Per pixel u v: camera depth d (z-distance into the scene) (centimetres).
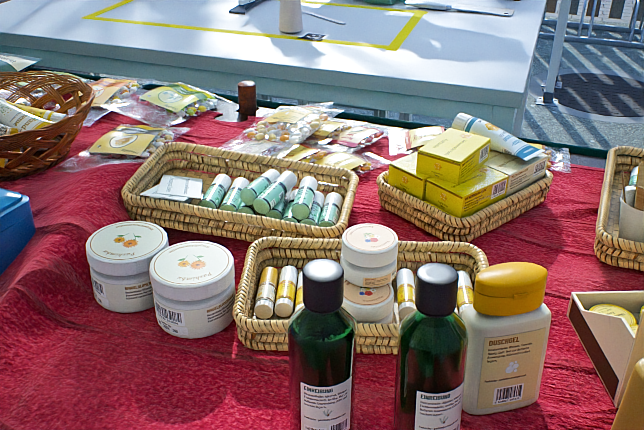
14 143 91.7
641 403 52.5
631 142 304.6
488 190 84.5
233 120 118.0
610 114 331.5
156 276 67.5
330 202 87.7
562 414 61.5
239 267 80.5
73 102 109.2
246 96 119.4
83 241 75.7
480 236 86.7
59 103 111.2
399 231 87.5
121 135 104.6
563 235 87.0
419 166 86.4
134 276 71.1
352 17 175.0
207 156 95.0
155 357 67.3
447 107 137.6
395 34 162.4
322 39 158.5
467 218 82.3
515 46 155.0
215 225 81.7
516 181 88.1
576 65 394.1
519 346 58.1
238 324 66.3
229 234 82.2
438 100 137.4
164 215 82.2
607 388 63.6
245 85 118.8
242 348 68.6
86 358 67.1
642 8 453.5
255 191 84.3
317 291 50.5
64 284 72.9
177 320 68.3
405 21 172.1
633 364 59.4
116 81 124.8
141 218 83.2
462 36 161.4
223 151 94.2
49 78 111.6
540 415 61.3
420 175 86.1
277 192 84.9
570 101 345.6
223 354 67.8
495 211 84.8
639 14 455.7
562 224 89.3
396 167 88.4
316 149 102.3
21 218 77.3
